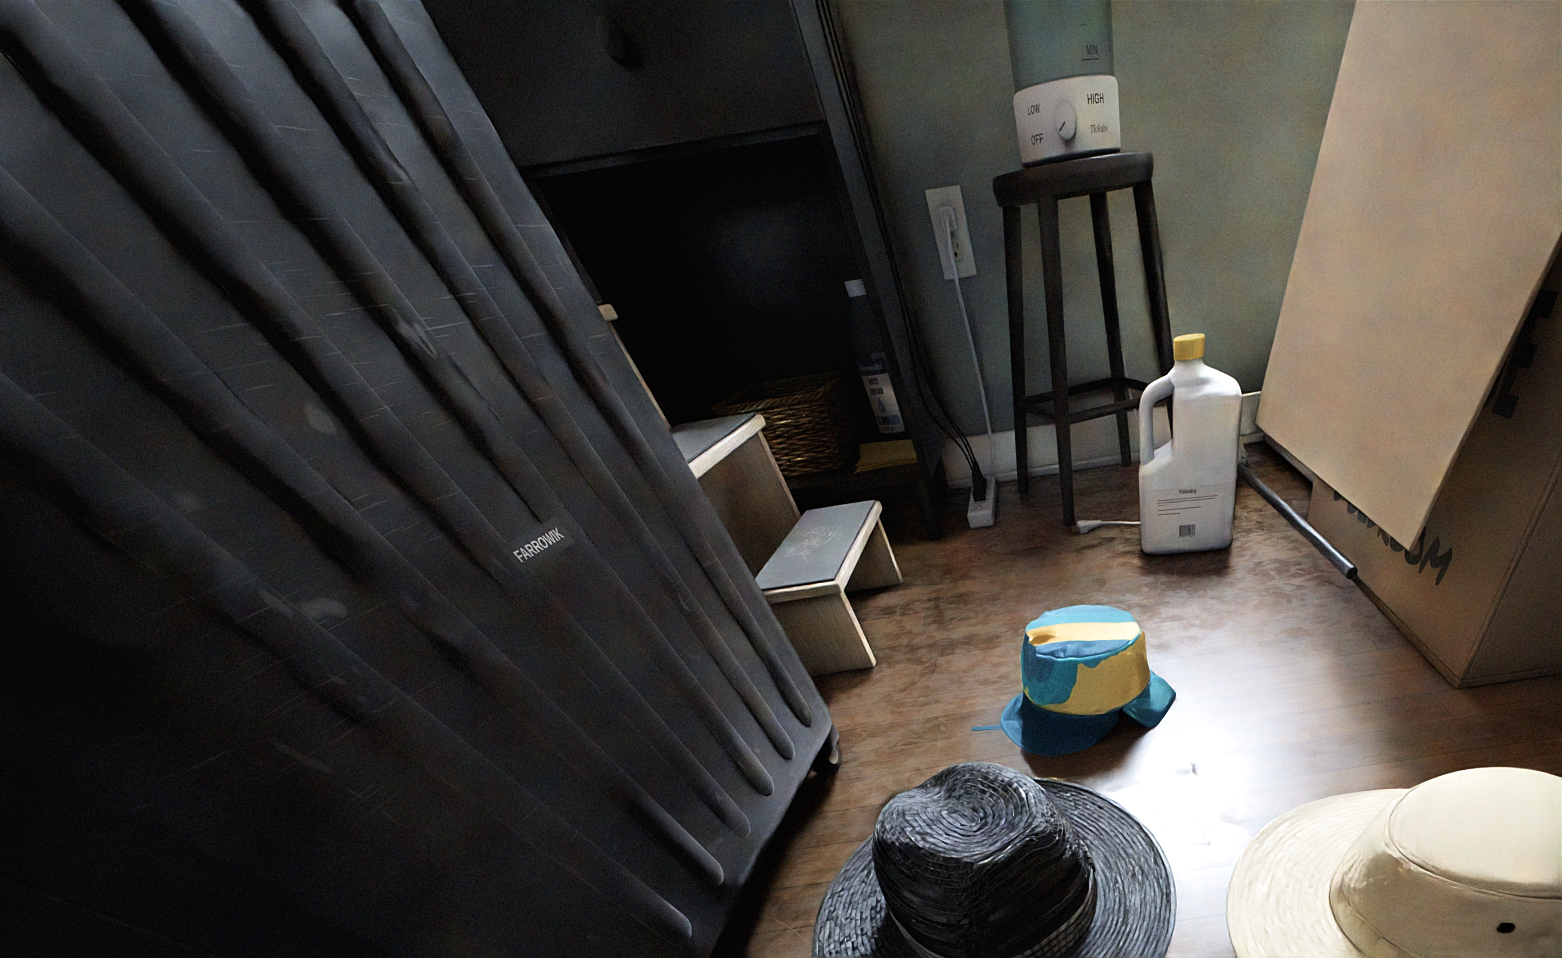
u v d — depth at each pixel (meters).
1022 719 0.688
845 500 1.361
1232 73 0.961
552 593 0.327
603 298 0.833
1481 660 0.621
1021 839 0.397
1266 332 1.225
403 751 0.256
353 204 0.251
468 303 0.292
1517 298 0.401
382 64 0.264
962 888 0.386
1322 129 1.018
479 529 0.290
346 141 0.249
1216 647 0.766
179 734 0.200
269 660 0.219
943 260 1.089
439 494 0.274
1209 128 1.003
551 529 0.326
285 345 0.227
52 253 0.177
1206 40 0.933
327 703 0.234
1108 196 1.052
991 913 0.397
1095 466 1.362
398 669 0.257
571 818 0.330
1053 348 0.945
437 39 0.288
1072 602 0.901
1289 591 0.849
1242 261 1.137
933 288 1.120
